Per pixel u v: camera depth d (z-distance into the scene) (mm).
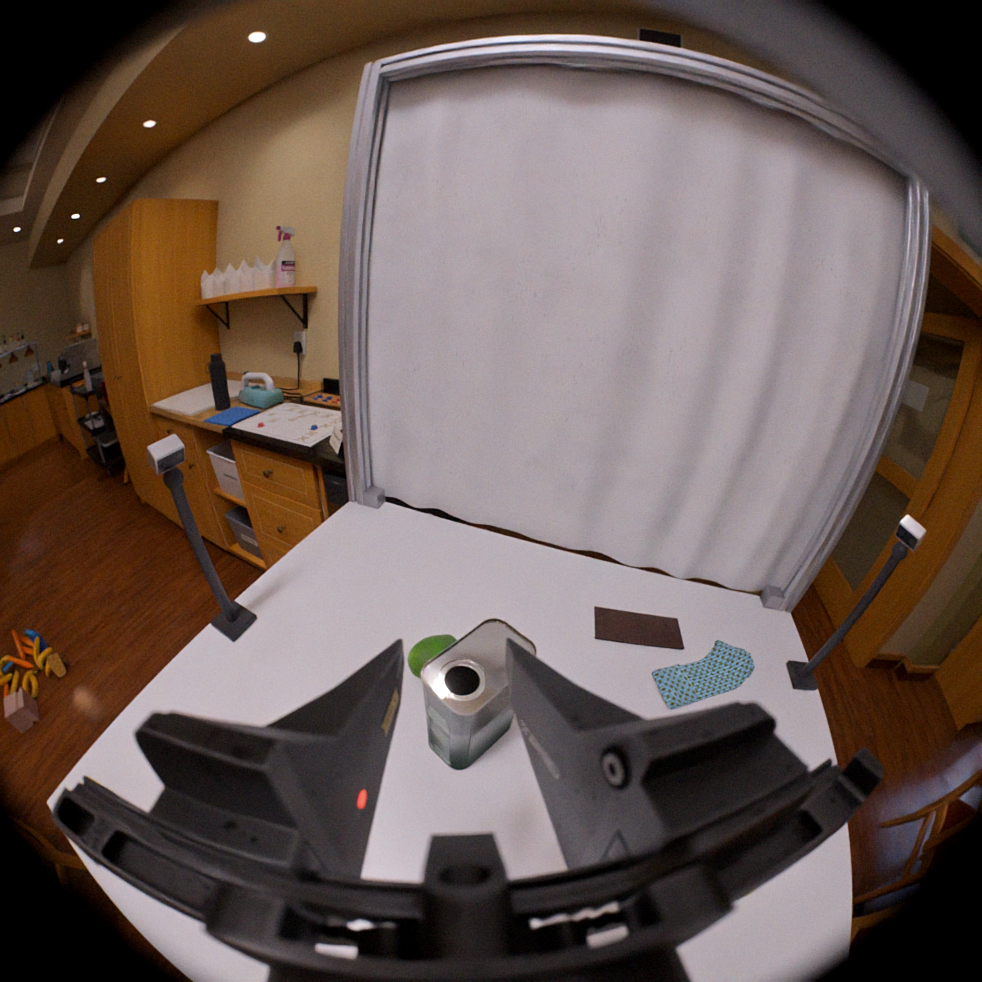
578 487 658
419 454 733
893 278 289
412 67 327
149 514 1858
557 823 64
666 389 539
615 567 687
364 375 667
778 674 448
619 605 596
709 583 769
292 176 1086
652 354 526
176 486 320
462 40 651
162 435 1388
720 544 624
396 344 642
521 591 609
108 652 949
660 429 569
